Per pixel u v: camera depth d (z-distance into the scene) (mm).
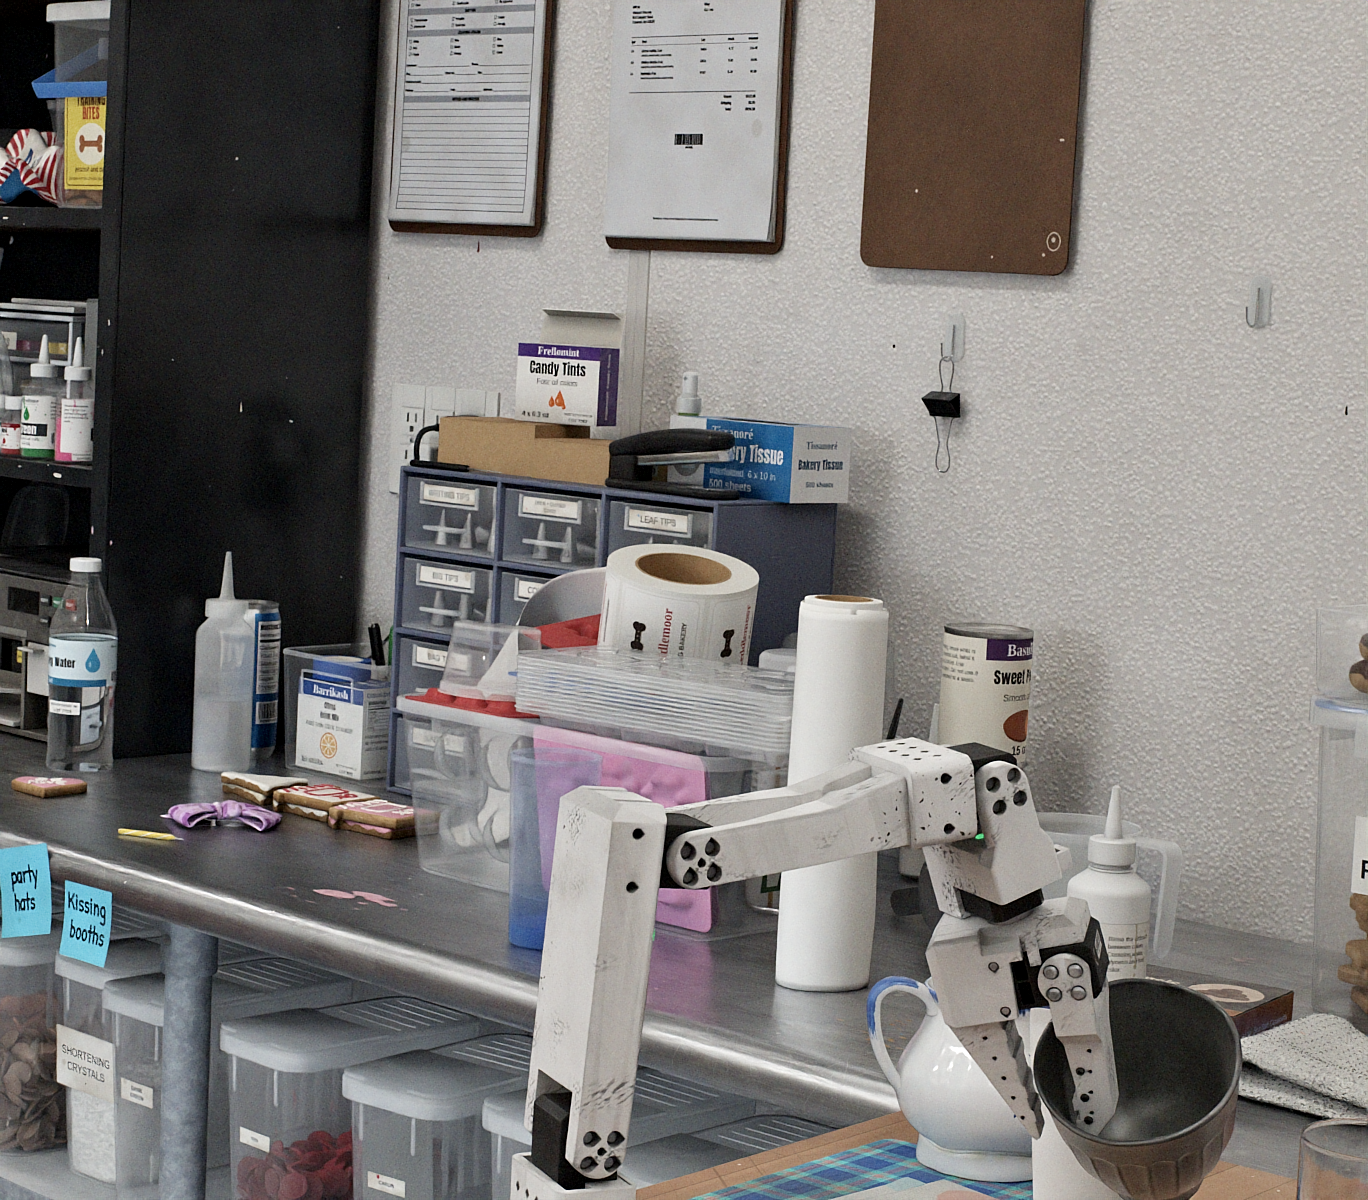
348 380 3067
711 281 2766
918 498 2607
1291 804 2359
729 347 2754
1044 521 2514
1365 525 2302
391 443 3079
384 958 2167
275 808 2663
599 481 2645
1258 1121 1796
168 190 2869
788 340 2703
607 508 2594
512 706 2348
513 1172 1146
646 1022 1991
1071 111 2462
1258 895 2383
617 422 2858
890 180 2598
